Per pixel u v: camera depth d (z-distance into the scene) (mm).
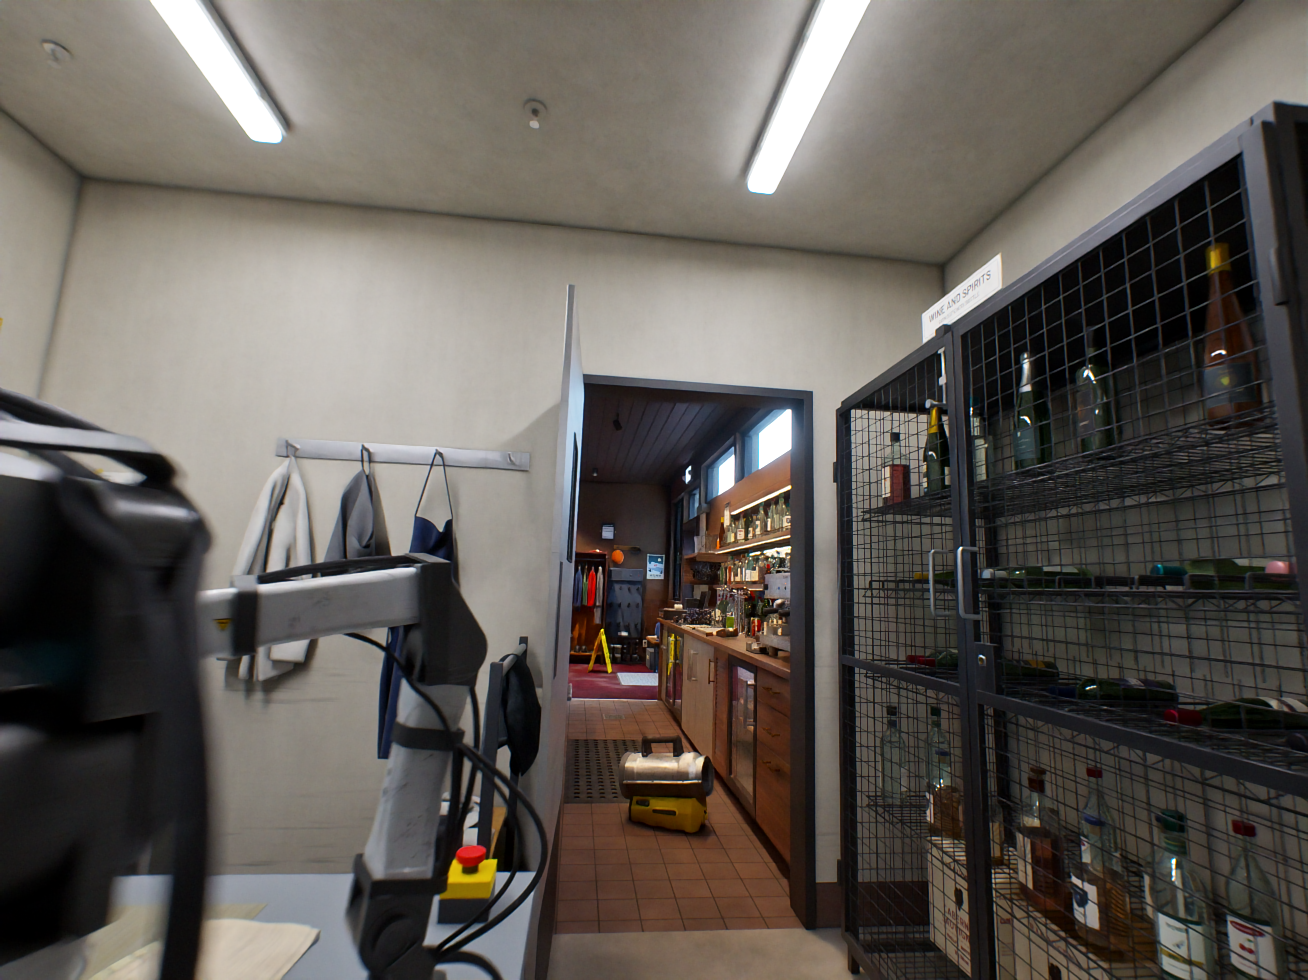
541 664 2332
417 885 580
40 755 167
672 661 5809
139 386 2316
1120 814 1756
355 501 2334
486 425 2446
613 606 10485
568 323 1656
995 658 1397
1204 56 1631
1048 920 1541
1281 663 1377
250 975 698
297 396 2378
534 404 2482
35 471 198
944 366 1663
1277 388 851
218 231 2439
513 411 2468
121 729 187
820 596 2499
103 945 754
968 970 1829
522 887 940
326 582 580
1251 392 1016
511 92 1909
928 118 1950
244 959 725
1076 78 1782
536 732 1902
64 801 169
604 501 10817
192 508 264
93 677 180
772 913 2396
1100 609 1860
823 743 2411
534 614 2357
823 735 2415
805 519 2529
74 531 193
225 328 2385
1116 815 1768
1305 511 810
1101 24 1613
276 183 2397
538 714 1932
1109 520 1846
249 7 1656
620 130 2051
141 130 2135
